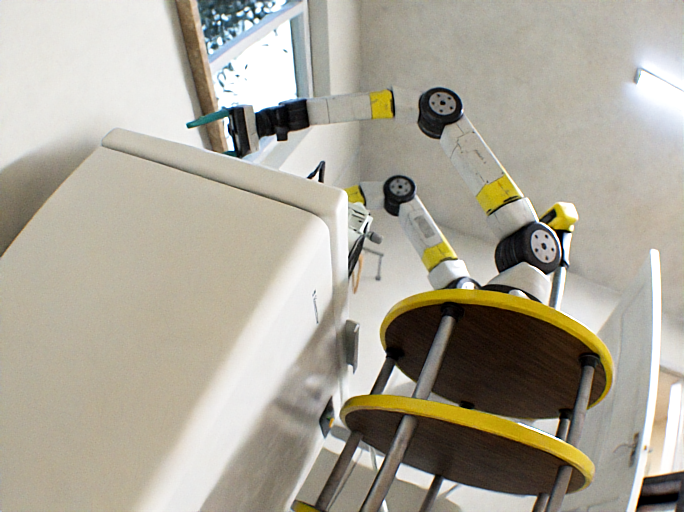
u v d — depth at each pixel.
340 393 1.242
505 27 1.728
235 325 0.478
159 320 0.480
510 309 0.694
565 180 2.255
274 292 0.511
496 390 0.962
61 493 0.340
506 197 0.863
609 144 1.914
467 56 1.963
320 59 1.925
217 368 0.447
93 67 0.762
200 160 0.649
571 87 1.795
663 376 2.369
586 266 2.674
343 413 0.818
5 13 0.471
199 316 0.484
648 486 1.589
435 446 0.746
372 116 0.953
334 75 2.029
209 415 0.427
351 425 0.876
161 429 0.401
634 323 1.732
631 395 1.473
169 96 1.054
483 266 2.860
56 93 0.695
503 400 0.991
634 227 2.210
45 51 0.615
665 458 2.025
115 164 0.659
